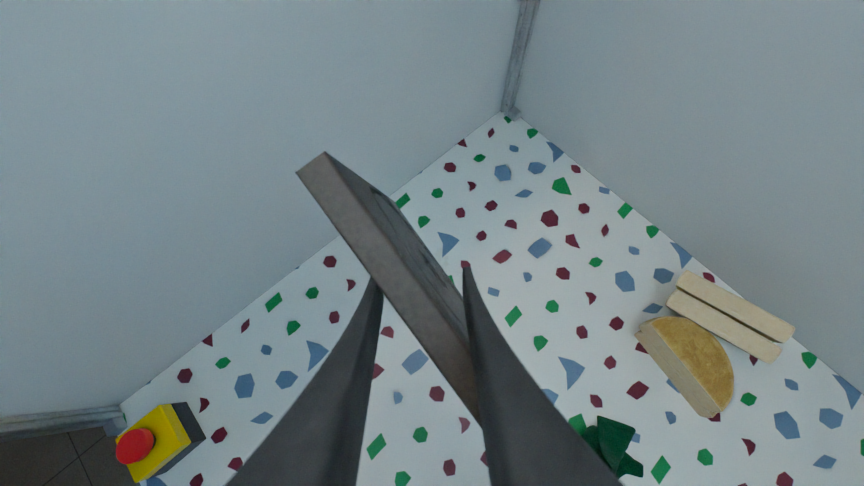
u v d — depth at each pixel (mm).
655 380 515
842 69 304
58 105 233
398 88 447
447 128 606
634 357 527
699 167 466
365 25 348
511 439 78
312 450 77
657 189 544
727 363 471
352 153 478
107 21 220
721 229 501
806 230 413
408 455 493
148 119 276
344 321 562
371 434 504
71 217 289
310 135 403
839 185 359
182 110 288
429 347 128
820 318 472
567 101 569
